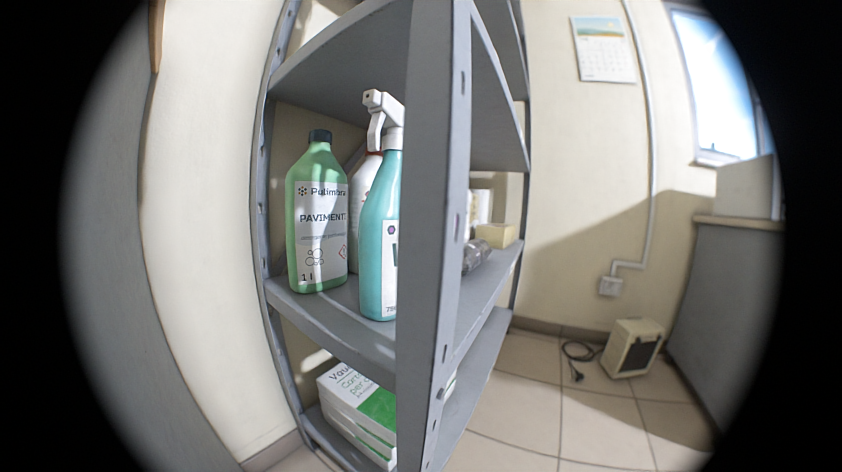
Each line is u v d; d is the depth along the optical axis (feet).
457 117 0.396
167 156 0.589
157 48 0.304
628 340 1.898
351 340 0.676
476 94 0.972
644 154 2.234
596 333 2.850
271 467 0.992
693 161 1.762
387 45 0.621
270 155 1.042
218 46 0.624
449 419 1.422
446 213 0.402
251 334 1.058
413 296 0.463
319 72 0.768
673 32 1.426
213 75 0.666
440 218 0.410
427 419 0.490
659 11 1.361
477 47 0.604
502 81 0.844
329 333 0.700
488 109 1.135
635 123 2.224
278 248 1.213
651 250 2.329
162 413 0.240
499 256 2.047
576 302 3.052
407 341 0.488
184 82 0.554
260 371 1.091
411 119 0.418
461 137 0.424
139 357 0.254
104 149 0.177
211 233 0.844
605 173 2.632
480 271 1.547
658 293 2.271
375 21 0.492
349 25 0.507
